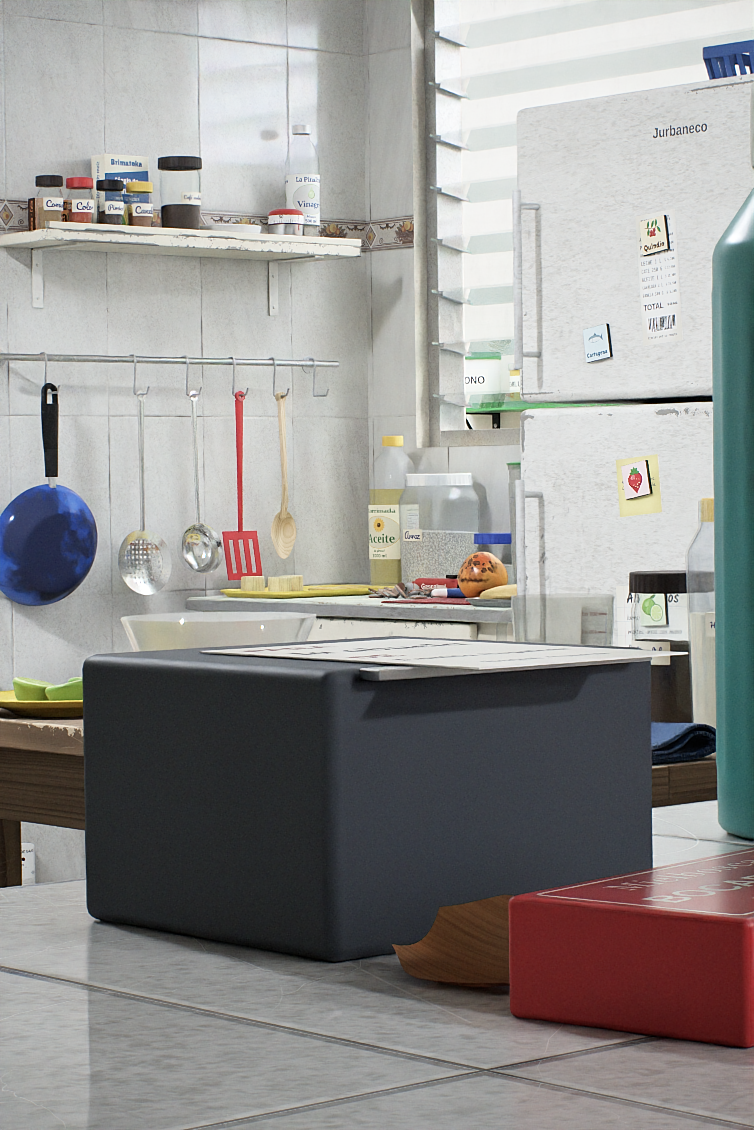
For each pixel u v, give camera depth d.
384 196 5.117
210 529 4.837
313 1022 0.645
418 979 0.699
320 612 4.535
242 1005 0.667
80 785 2.648
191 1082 0.581
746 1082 0.574
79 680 2.717
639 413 3.730
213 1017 0.652
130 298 4.814
